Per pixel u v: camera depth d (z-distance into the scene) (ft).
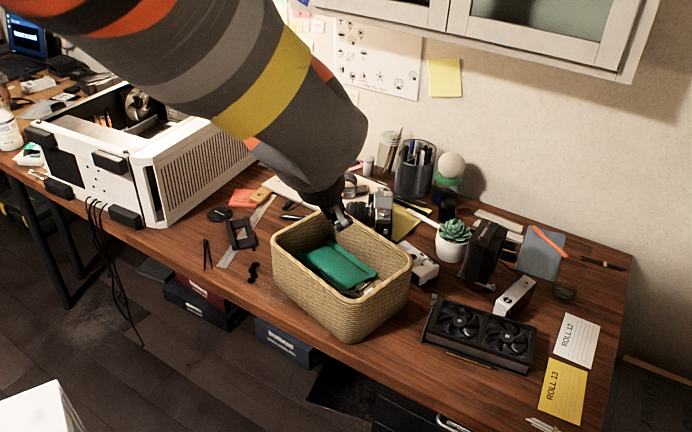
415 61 4.161
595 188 3.874
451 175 4.087
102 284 6.687
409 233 4.020
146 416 5.123
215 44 1.117
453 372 2.924
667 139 3.398
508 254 3.825
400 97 4.406
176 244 3.765
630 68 2.805
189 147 3.880
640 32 2.681
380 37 4.219
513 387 2.849
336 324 3.015
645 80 3.290
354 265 3.512
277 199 4.328
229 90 1.260
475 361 2.985
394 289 3.083
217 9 1.063
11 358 5.583
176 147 3.740
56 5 0.735
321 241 3.711
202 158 4.074
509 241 3.960
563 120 3.745
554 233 4.097
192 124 3.988
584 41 2.818
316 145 1.541
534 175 4.107
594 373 2.946
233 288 3.413
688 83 3.149
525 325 3.084
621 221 3.889
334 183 2.184
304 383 5.588
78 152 3.797
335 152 1.625
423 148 4.567
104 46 0.932
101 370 5.553
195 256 3.664
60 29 0.819
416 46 4.085
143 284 6.736
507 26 3.014
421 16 3.279
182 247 3.740
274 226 4.011
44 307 6.273
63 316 6.173
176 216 3.983
